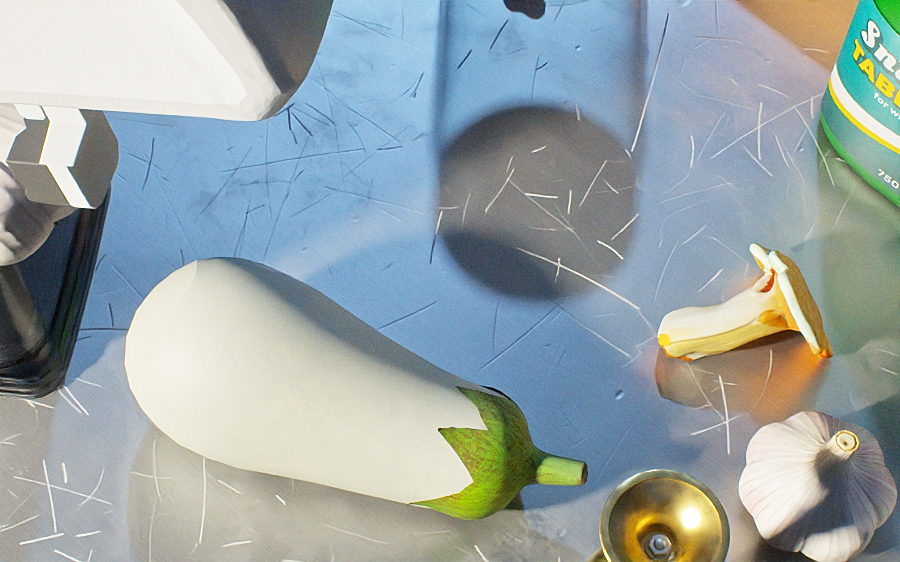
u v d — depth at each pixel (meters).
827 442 0.677
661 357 0.753
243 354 0.666
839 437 0.671
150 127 0.797
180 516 0.718
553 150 0.797
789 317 0.729
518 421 0.693
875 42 0.724
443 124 0.802
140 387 0.680
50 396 0.739
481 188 0.787
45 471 0.725
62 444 0.730
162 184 0.785
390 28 0.824
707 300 0.766
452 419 0.683
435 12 0.828
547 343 0.755
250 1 0.302
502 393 0.711
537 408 0.742
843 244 0.779
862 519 0.685
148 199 0.781
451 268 0.770
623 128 0.803
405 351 0.699
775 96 0.812
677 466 0.732
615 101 0.809
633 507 0.626
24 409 0.736
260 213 0.779
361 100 0.806
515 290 0.766
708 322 0.733
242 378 0.666
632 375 0.750
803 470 0.684
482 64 0.816
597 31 0.826
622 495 0.625
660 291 0.767
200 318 0.670
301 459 0.682
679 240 0.778
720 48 0.823
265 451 0.679
